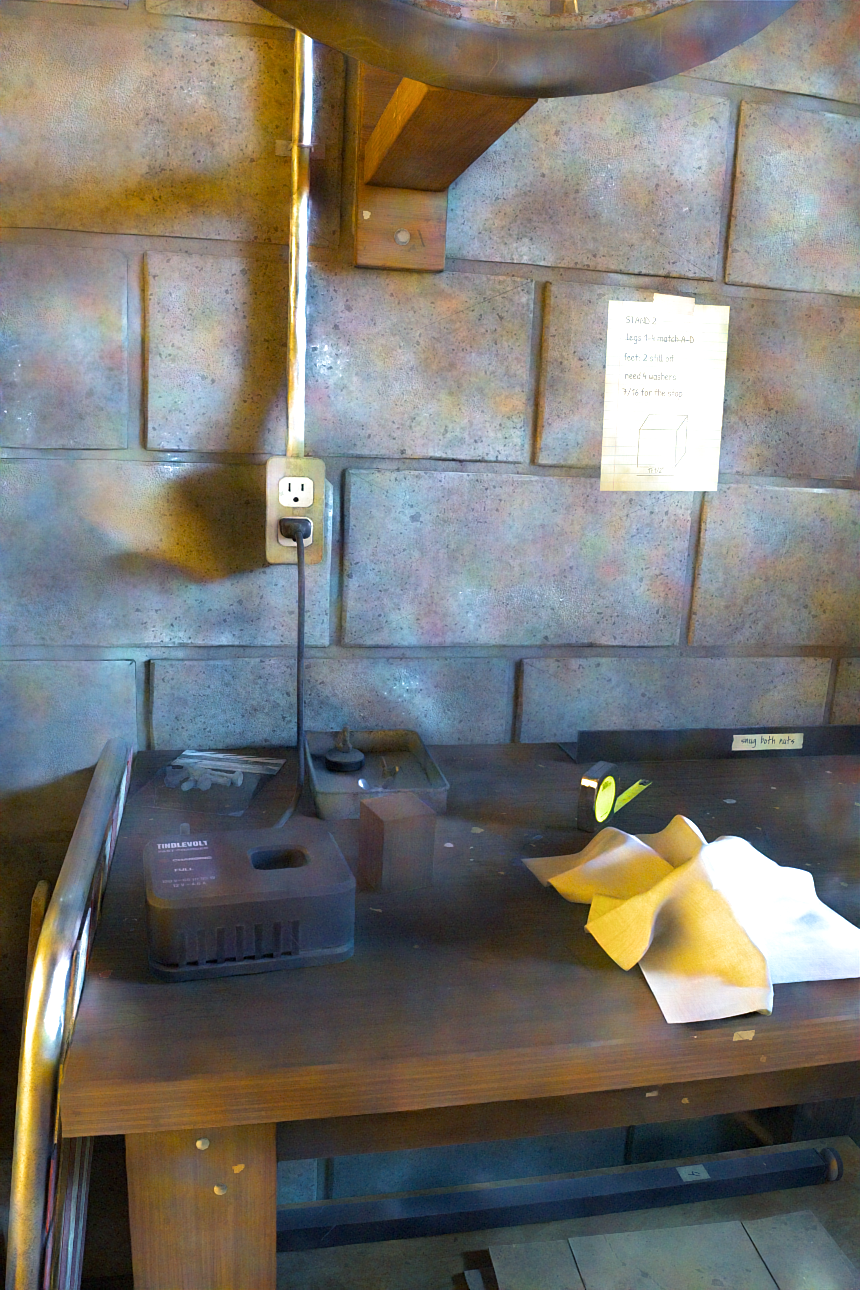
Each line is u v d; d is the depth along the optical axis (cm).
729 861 68.7
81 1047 55.4
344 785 96.3
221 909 61.5
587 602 110.8
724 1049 60.3
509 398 103.8
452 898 75.4
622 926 68.1
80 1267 102.1
